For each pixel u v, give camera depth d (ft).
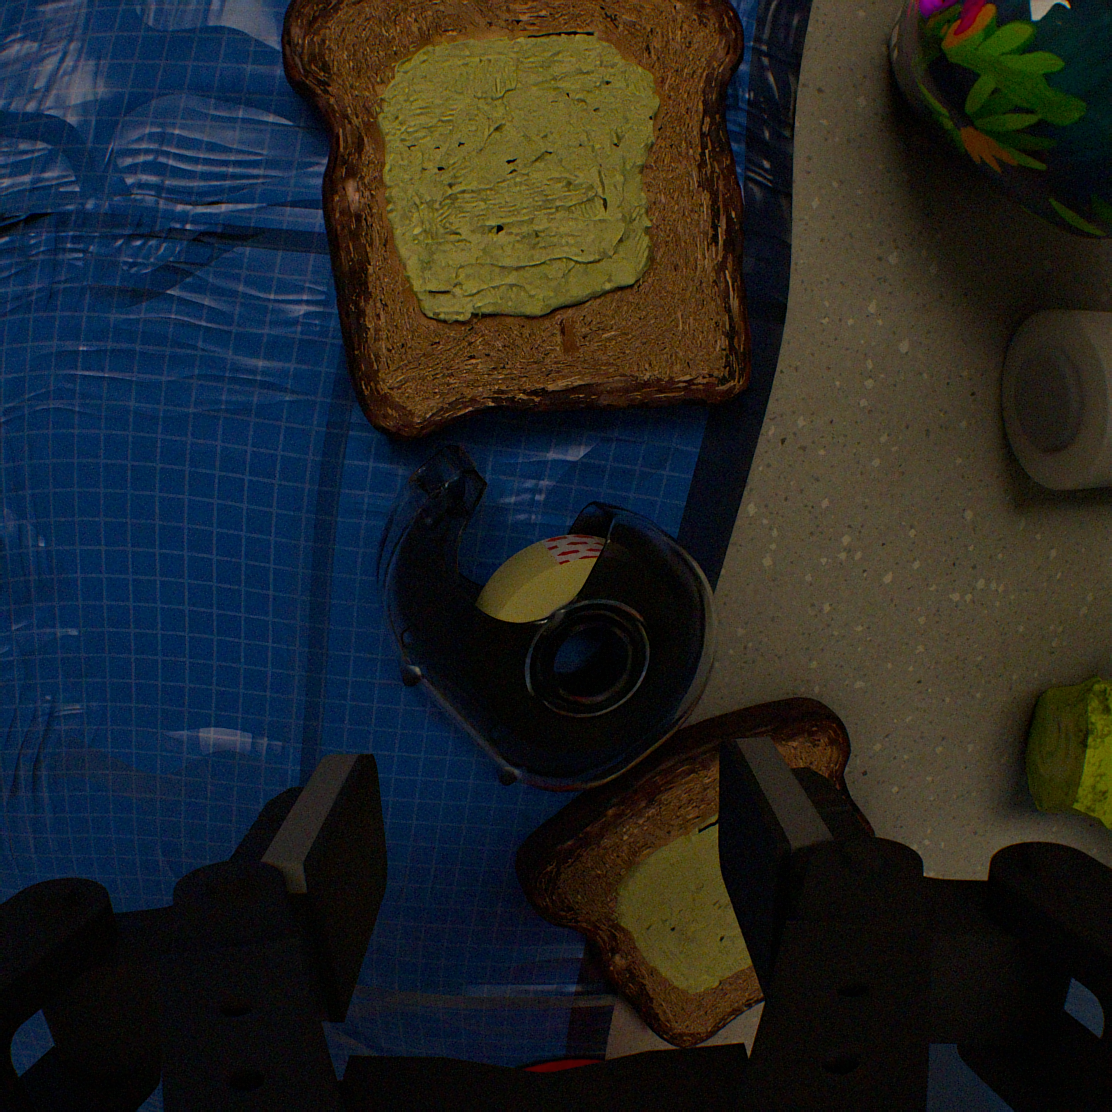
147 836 0.868
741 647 0.926
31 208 0.658
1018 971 0.272
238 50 0.653
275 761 0.867
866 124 0.773
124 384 0.726
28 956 0.243
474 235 0.682
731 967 0.996
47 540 0.754
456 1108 0.198
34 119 0.631
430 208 0.666
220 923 0.274
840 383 0.853
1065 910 0.254
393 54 0.626
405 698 0.870
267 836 0.374
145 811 0.858
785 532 0.893
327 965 0.332
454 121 0.647
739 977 1.015
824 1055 0.183
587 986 1.034
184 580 0.792
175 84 0.651
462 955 0.987
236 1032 0.196
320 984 0.330
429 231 0.672
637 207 0.704
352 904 0.373
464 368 0.719
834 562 0.915
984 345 0.868
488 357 0.723
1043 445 0.811
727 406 0.832
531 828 0.944
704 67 0.685
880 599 0.940
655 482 0.843
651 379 0.760
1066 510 0.953
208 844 0.883
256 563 0.800
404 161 0.650
